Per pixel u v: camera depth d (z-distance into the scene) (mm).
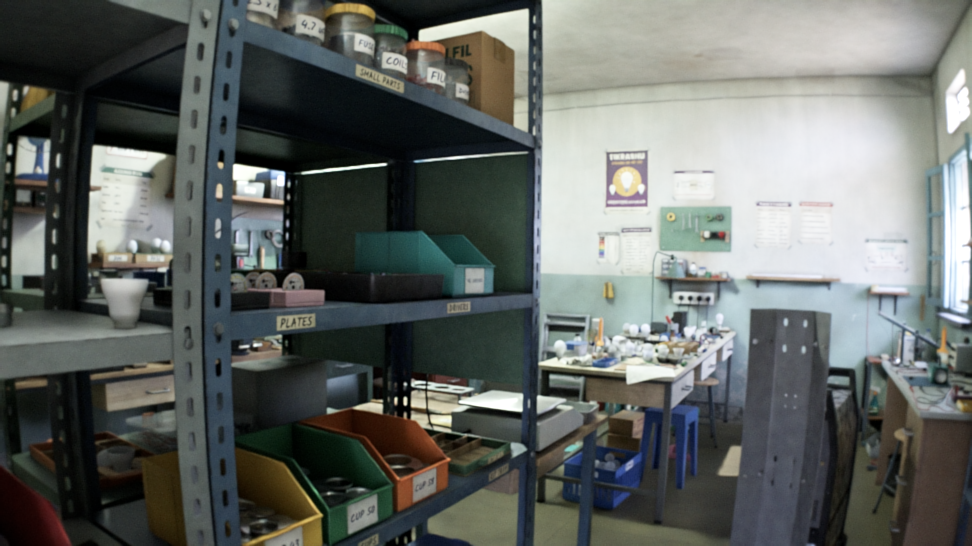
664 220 5236
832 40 3722
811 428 1788
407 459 1159
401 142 1502
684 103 5122
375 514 960
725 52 4270
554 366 3160
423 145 1540
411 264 1194
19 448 1114
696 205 5103
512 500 3274
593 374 3089
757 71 4621
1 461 2275
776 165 4747
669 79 5075
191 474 682
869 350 4386
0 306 586
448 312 1111
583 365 3125
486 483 1254
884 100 4252
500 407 1567
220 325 680
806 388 1827
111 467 1058
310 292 869
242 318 718
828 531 1961
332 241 1768
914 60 3787
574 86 5470
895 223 4260
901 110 4183
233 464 701
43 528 595
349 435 1071
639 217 5359
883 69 4105
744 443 1891
